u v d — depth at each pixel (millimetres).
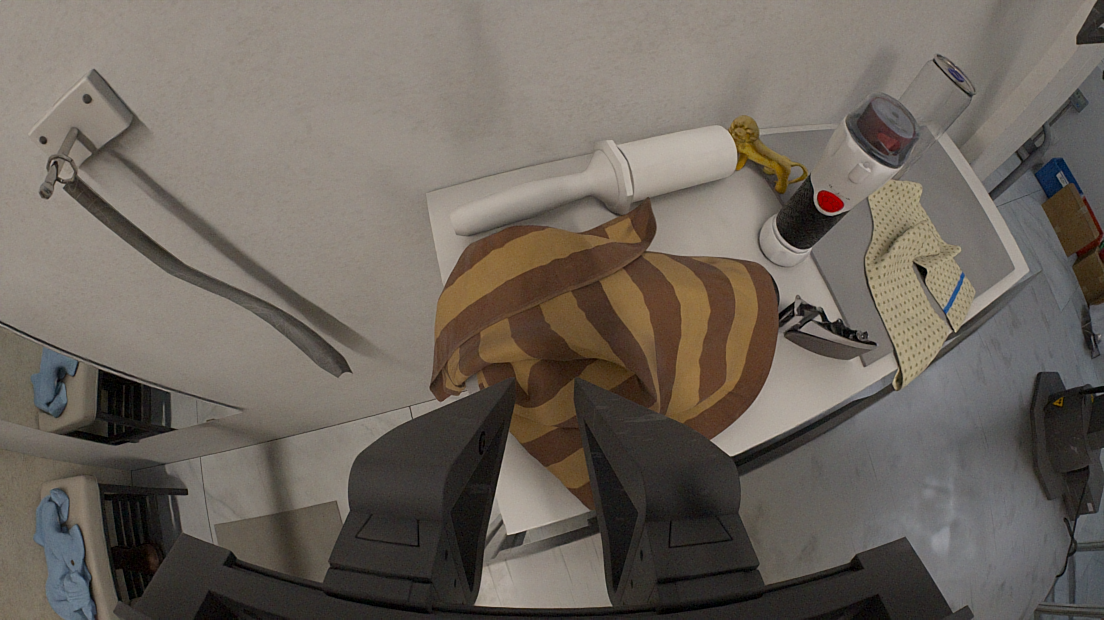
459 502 101
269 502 928
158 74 136
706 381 253
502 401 119
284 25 156
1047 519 243
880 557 52
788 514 289
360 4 165
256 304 337
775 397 267
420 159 294
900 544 53
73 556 408
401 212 345
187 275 240
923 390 326
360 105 228
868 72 304
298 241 326
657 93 297
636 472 72
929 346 269
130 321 308
